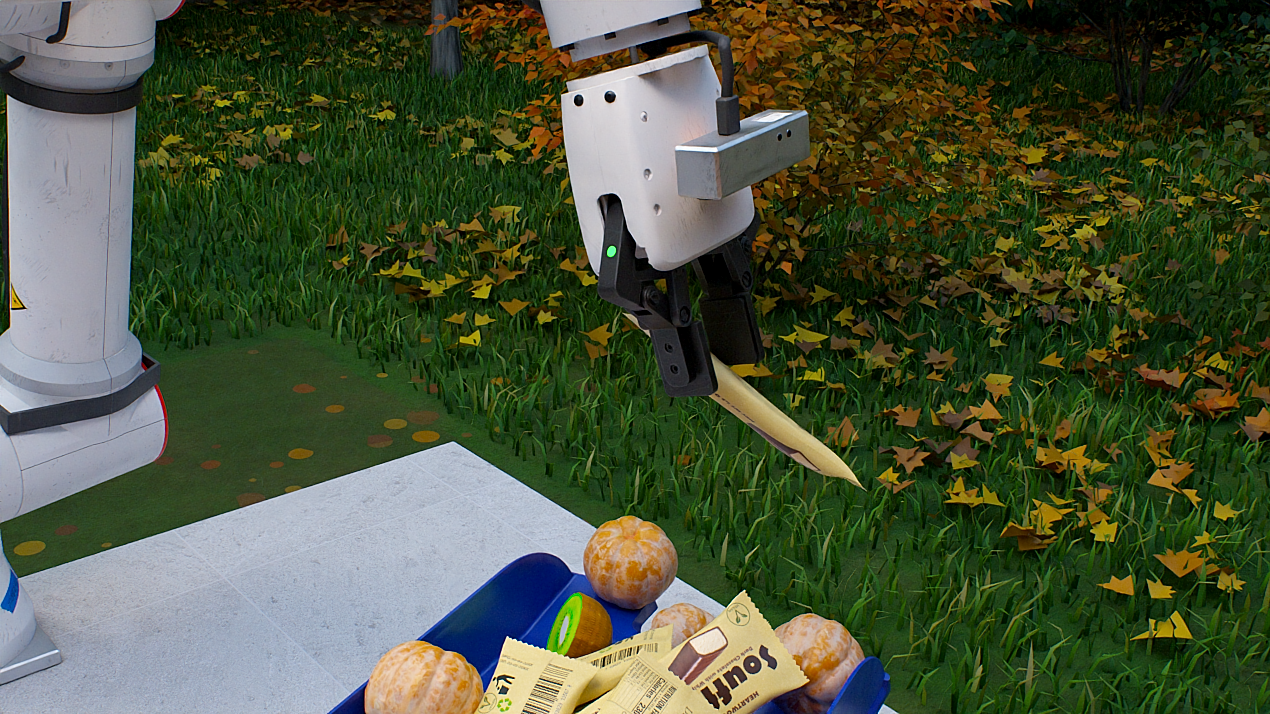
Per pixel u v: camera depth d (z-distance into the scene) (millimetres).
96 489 2832
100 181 1005
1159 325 4130
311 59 7781
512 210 4918
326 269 4264
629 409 3236
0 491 1046
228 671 1101
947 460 3134
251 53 7940
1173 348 3951
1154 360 3755
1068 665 2382
